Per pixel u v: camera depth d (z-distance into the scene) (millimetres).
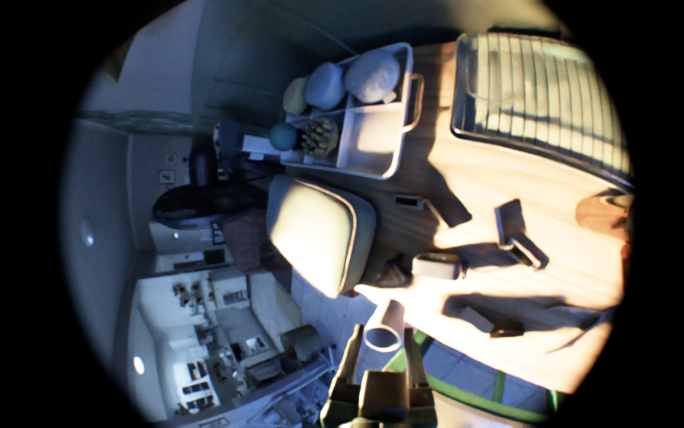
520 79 128
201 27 179
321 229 288
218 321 2996
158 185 2746
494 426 108
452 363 842
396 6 163
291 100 365
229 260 4990
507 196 168
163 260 5009
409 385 117
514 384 515
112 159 1399
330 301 1643
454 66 172
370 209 280
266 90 599
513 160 159
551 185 127
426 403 80
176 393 1387
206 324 3039
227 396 1856
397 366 286
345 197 277
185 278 2675
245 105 801
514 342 145
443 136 219
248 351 2593
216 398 1585
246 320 3332
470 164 198
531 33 96
